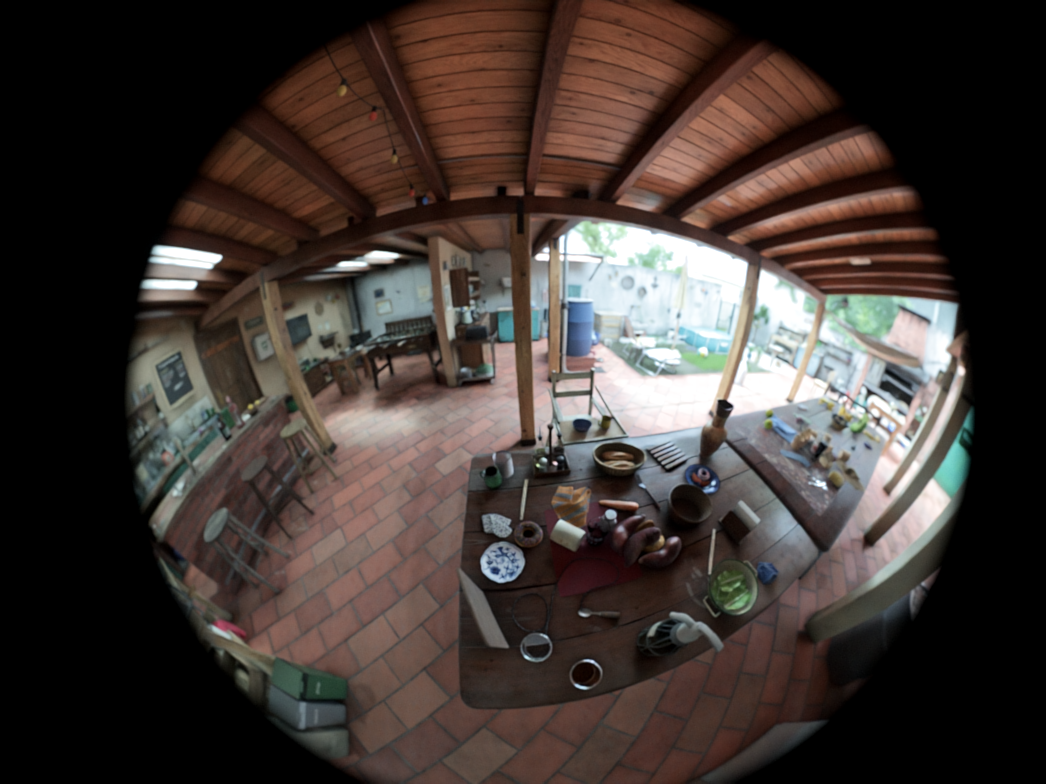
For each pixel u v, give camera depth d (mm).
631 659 372
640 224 1423
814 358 4277
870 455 758
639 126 631
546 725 411
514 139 785
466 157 881
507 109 549
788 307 5159
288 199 525
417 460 2098
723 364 4549
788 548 536
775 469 919
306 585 765
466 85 353
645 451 1165
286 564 812
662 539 678
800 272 1759
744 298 1953
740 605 388
